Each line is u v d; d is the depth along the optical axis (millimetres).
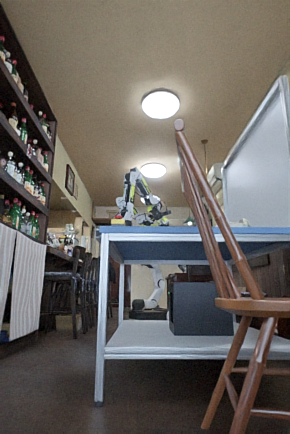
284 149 1577
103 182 5846
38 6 2244
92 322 3866
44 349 2311
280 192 1621
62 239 4873
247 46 2597
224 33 2468
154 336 1523
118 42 2563
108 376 1583
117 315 5673
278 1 2195
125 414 1093
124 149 4487
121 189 6240
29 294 2441
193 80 3018
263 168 1851
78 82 3056
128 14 2304
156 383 1466
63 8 2258
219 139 4179
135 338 1454
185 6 2237
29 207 2708
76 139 4200
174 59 2747
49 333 3194
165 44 2581
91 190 6311
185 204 7282
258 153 1933
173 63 2795
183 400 1237
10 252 2060
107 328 3655
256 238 1345
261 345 683
